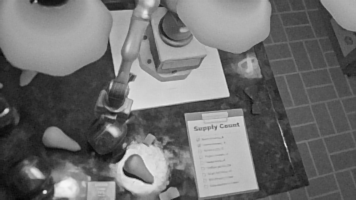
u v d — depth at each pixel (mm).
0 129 1441
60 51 846
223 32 973
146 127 1668
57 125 1578
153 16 1643
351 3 1100
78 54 868
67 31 829
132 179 1581
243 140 1756
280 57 3101
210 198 1635
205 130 1726
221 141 1728
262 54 1942
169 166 1637
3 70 1597
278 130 1822
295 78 3070
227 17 954
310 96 3049
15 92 1580
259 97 1856
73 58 865
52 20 807
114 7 1823
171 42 1596
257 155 1754
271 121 1829
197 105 1762
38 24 805
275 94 1884
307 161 2853
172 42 1597
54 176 1511
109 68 1716
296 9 3307
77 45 860
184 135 1699
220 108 1785
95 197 1515
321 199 2780
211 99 1789
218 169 1681
